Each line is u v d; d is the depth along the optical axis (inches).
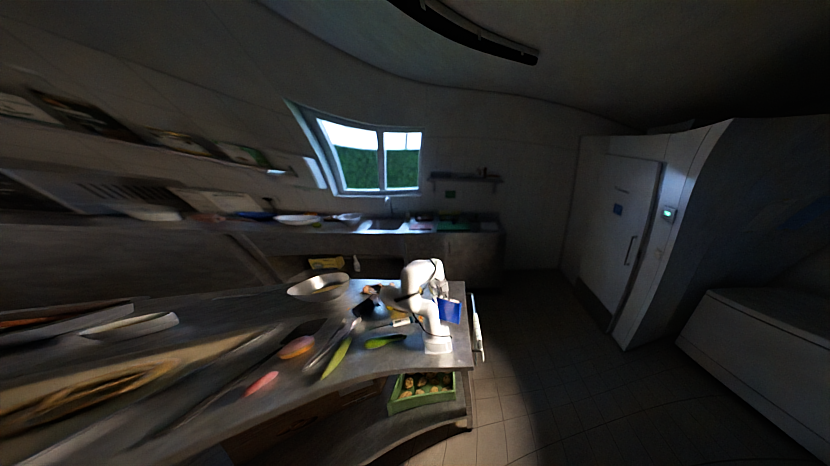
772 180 59.27
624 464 47.54
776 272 86.33
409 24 53.04
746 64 59.54
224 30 73.38
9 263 69.31
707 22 46.12
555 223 133.94
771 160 55.38
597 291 99.52
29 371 34.54
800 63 64.56
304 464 39.81
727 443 57.05
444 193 109.31
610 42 47.64
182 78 75.76
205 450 43.94
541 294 118.15
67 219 70.08
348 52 75.41
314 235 75.06
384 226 100.02
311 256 93.00
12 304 72.61
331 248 80.10
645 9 41.75
